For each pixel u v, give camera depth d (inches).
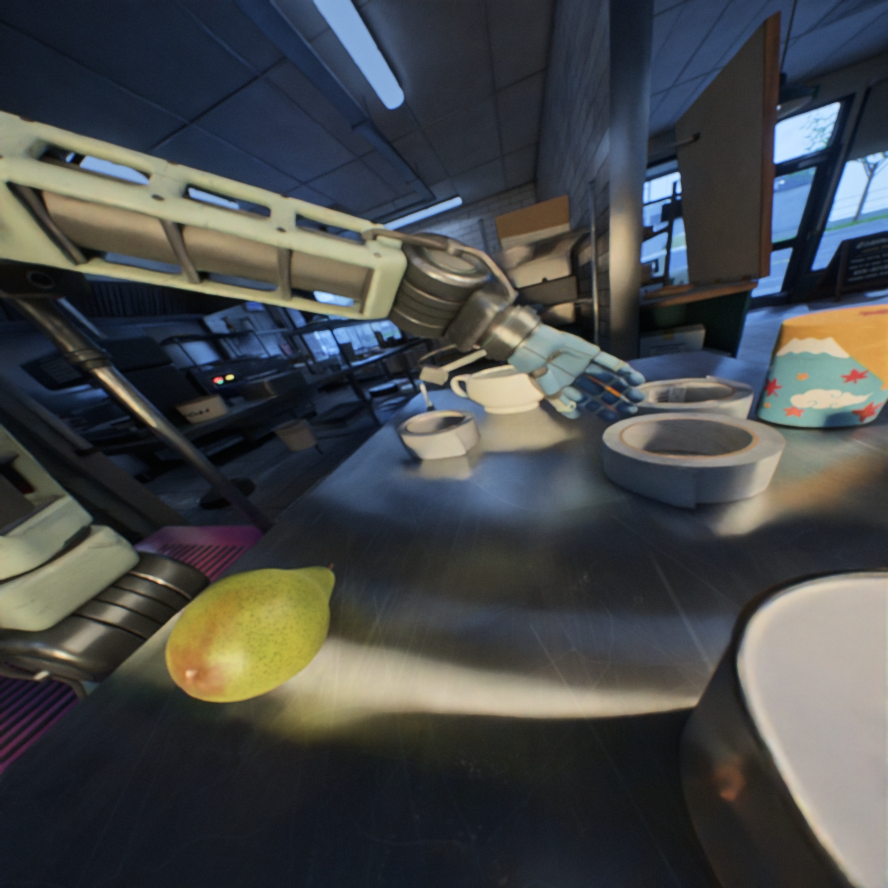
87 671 11.21
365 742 5.24
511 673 5.73
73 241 7.28
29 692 18.46
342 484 15.09
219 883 4.15
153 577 13.54
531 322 10.10
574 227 81.91
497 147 119.58
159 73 60.62
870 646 2.17
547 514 9.65
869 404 9.78
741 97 43.71
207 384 120.29
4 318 109.14
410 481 13.78
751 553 6.89
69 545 11.01
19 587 9.74
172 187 6.82
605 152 48.88
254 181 103.85
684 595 6.35
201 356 184.63
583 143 60.33
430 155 113.81
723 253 58.90
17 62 53.04
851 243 142.19
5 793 5.75
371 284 9.15
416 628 7.01
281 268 8.37
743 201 49.93
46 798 5.53
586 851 3.74
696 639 5.57
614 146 46.12
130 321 147.22
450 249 9.06
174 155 83.36
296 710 5.96
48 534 10.40
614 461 9.84
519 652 6.04
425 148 108.50
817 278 162.79
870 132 129.28
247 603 5.75
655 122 130.27
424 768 4.77
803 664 2.16
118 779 5.55
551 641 6.10
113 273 7.91
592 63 48.13
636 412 12.63
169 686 7.04
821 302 158.72
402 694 5.81
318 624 6.21
